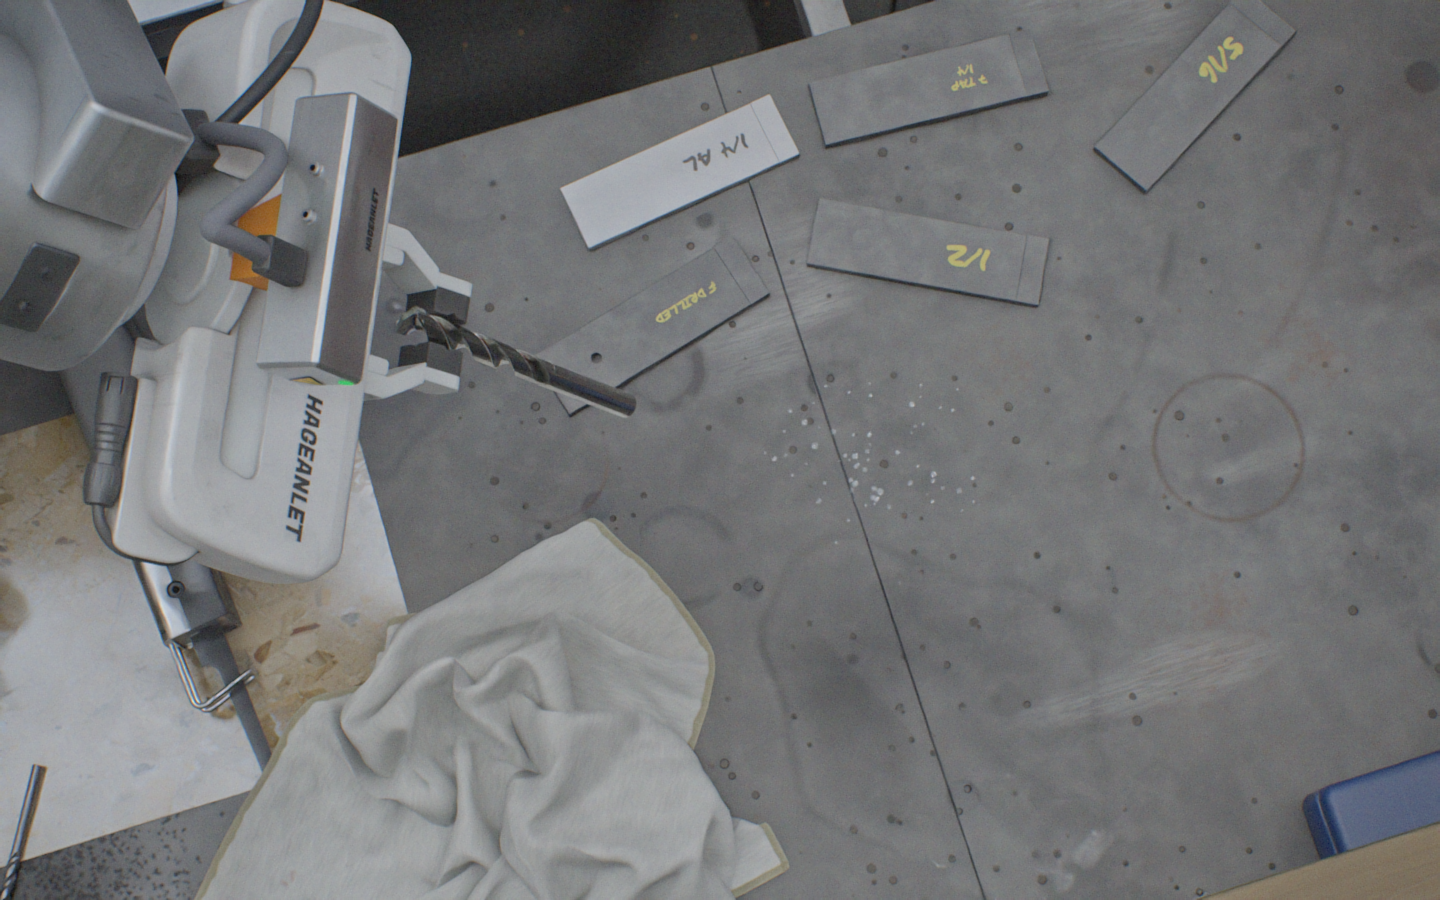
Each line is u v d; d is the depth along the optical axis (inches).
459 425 50.59
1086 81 52.26
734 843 48.01
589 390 37.39
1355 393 50.64
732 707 49.21
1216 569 49.81
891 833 48.61
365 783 48.16
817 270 51.32
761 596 49.73
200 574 48.27
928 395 50.68
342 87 32.82
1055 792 48.78
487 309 51.16
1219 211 51.57
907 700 49.22
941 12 52.65
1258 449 50.38
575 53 90.36
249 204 28.54
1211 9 52.63
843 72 52.34
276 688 49.29
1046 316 51.06
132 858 48.58
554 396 50.72
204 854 48.59
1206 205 51.61
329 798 48.51
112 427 30.61
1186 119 51.79
